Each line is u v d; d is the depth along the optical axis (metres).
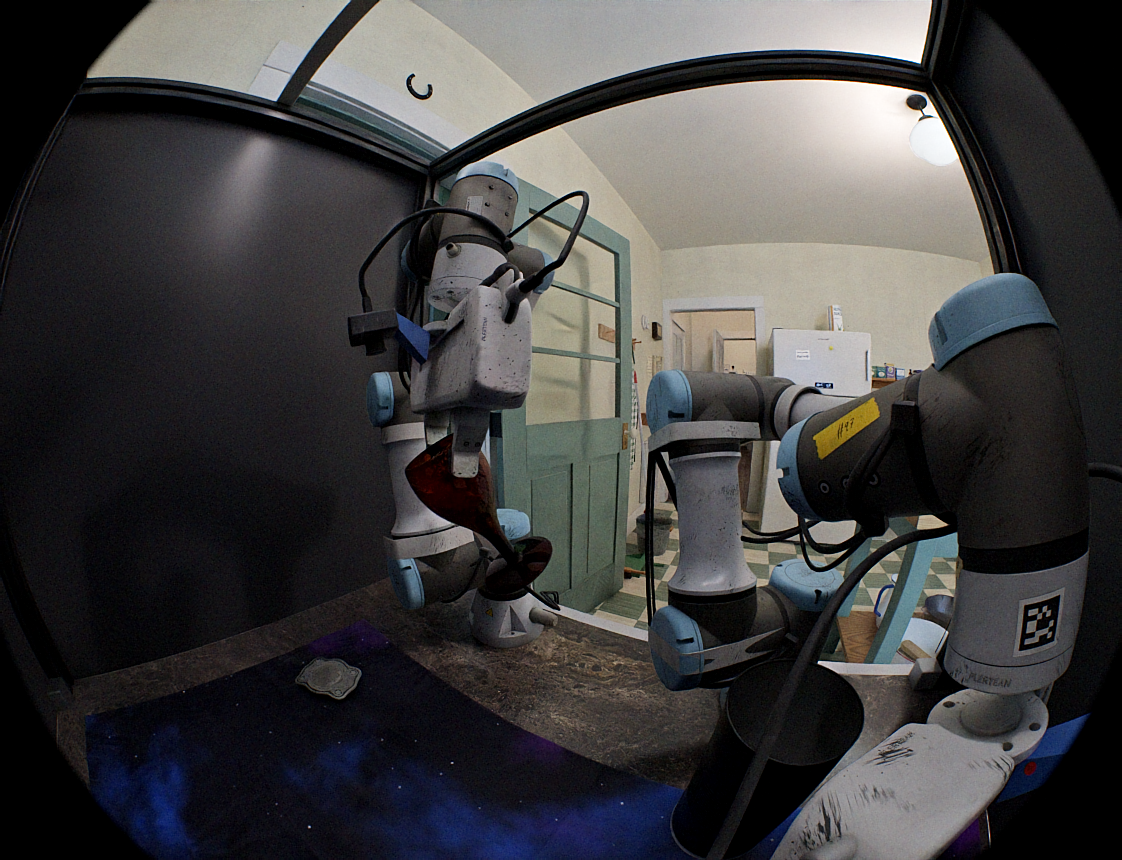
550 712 0.348
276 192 0.375
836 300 2.533
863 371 1.942
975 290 0.054
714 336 4.166
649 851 0.148
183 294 0.286
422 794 0.205
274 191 0.371
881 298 2.280
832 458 0.131
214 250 0.313
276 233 0.400
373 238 0.570
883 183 1.318
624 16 0.697
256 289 0.395
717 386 0.314
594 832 0.177
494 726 0.318
